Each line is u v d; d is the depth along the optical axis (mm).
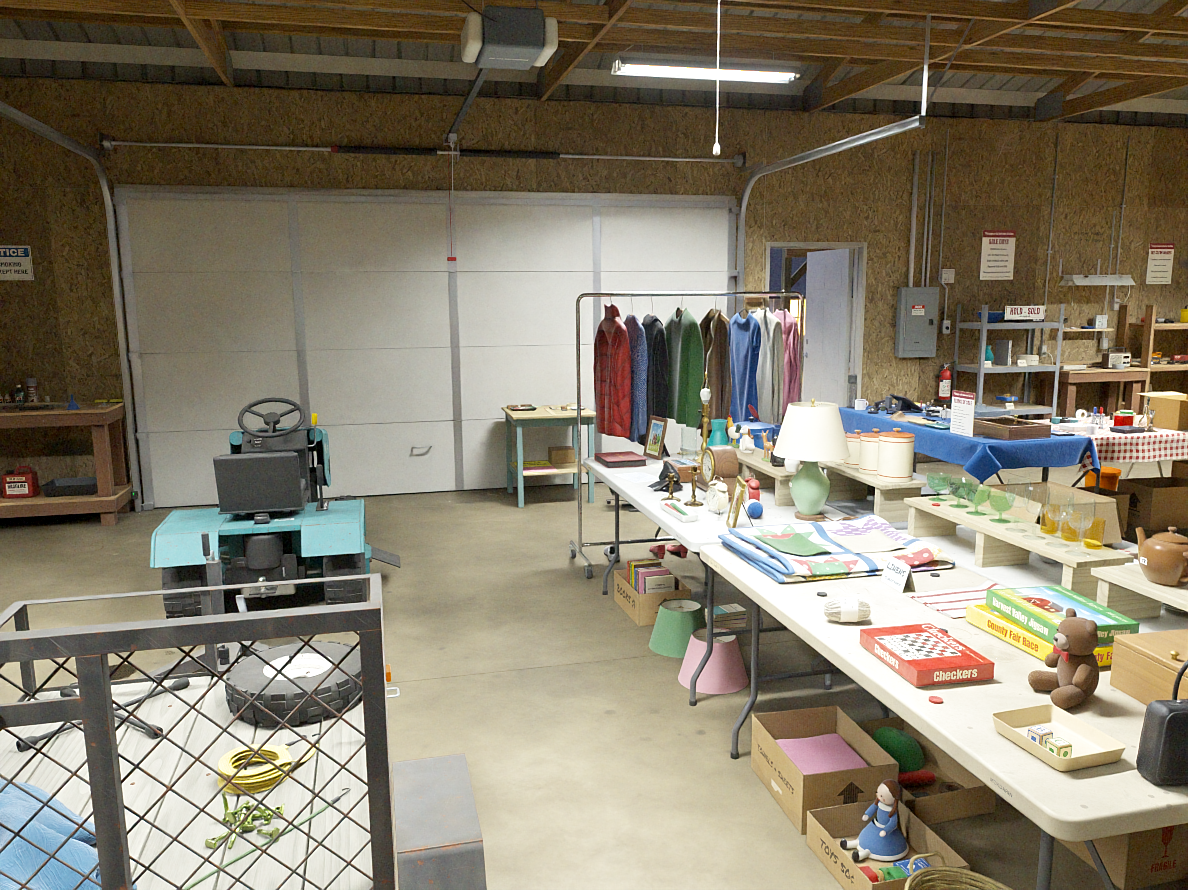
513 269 7530
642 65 5677
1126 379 8677
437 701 3740
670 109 7693
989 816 2891
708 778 3131
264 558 4378
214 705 2769
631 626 4567
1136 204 8946
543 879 2597
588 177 7625
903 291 8393
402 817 2079
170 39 6764
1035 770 1738
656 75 5959
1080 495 3398
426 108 7228
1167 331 9287
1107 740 1800
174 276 6929
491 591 5123
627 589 4712
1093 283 8575
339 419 7398
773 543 3113
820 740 3081
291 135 7027
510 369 7663
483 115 7341
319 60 7111
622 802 2987
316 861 2002
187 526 4366
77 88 6634
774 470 3964
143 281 6883
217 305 7035
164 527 4350
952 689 2095
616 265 7732
